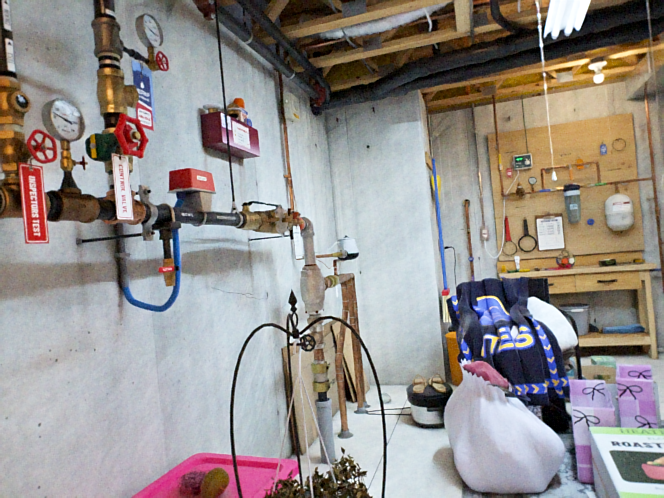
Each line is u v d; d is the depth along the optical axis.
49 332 1.217
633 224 3.989
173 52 1.859
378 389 1.166
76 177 1.345
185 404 1.730
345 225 3.790
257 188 2.478
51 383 1.209
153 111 1.339
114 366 1.418
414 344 3.647
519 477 1.949
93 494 1.302
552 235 4.156
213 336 1.949
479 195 4.386
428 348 3.616
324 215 3.548
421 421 2.778
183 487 1.389
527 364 2.359
